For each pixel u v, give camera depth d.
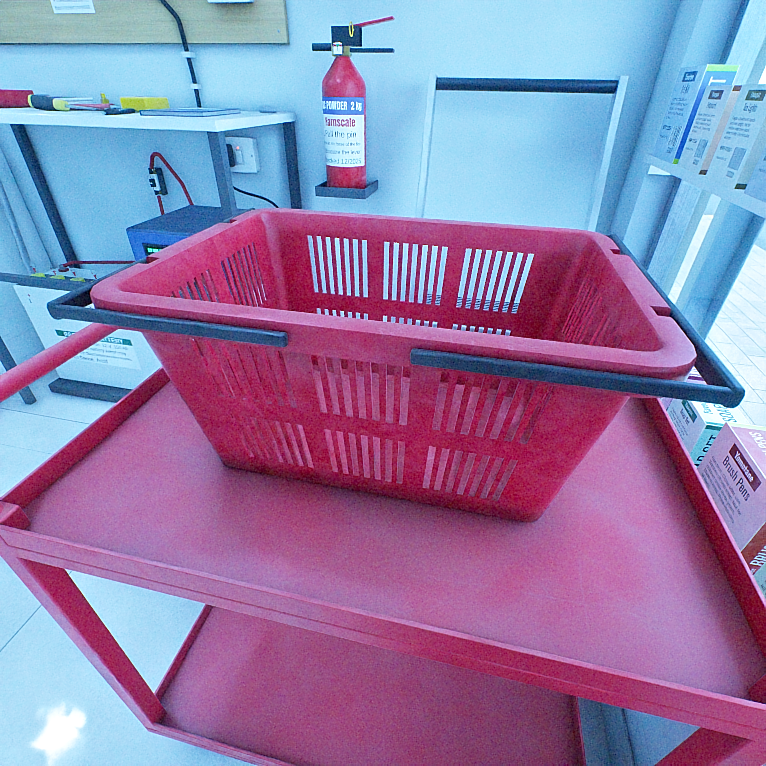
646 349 0.279
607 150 0.963
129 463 0.455
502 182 1.172
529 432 0.496
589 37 0.971
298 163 1.261
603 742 0.758
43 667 0.841
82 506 0.408
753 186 0.545
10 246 1.513
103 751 0.737
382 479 0.399
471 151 1.147
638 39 0.955
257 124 1.004
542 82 0.957
